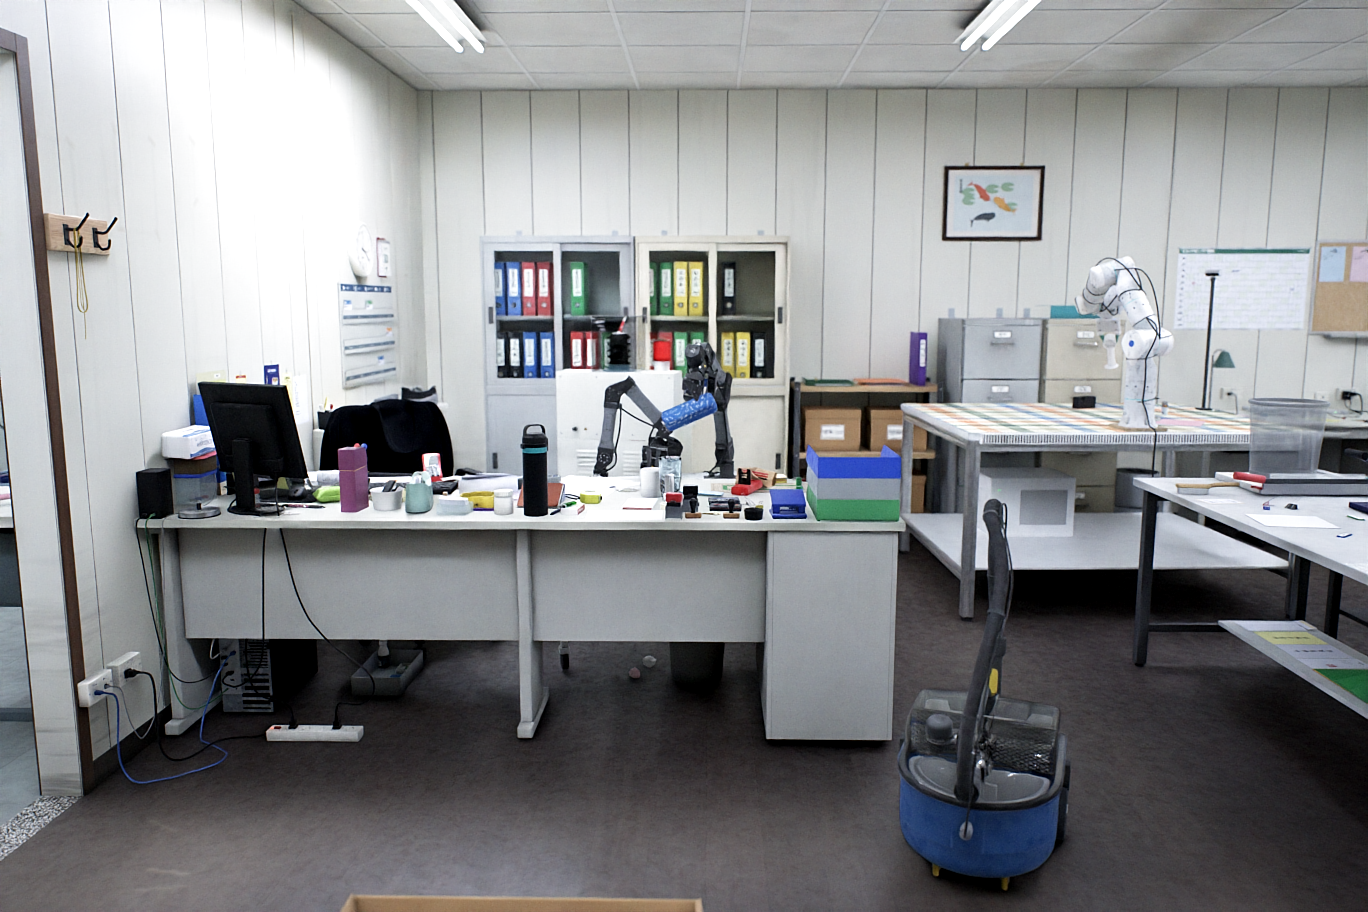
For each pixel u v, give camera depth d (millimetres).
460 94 6246
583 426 5100
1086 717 3496
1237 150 6202
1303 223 6257
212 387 3275
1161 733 3366
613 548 3279
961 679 3849
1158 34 4930
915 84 6056
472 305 6433
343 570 3308
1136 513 5738
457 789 2976
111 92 3063
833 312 6394
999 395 5832
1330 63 5523
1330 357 6373
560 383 5090
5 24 2602
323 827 2760
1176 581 5209
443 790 2970
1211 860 2598
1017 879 2512
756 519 3161
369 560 3301
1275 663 4021
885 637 3192
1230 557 4744
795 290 6379
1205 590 5045
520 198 6330
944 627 4467
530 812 2842
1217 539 5106
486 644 4242
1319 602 4843
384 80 5626
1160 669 3955
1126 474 6114
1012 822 2359
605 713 3528
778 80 5949
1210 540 5084
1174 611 4701
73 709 2897
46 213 2748
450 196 6337
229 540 3301
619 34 4924
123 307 3130
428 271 6408
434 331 6462
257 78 4050
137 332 3207
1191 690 3740
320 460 4306
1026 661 4043
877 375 6447
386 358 5651
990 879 2512
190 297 3533
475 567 3297
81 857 2610
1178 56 5368
